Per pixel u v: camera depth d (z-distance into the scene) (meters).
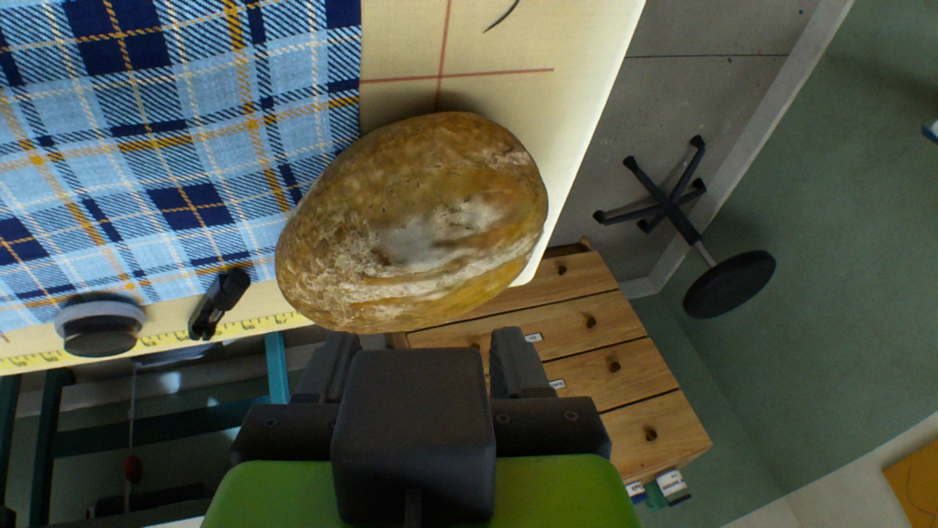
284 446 0.122
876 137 1.409
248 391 1.980
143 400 1.898
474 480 0.094
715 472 1.940
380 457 0.092
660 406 1.608
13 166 0.237
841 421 1.622
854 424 1.572
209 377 1.984
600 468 0.111
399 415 0.100
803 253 1.722
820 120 1.587
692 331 2.335
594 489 0.105
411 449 0.092
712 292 1.575
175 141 0.257
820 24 1.510
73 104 0.225
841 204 1.556
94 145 0.244
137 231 0.293
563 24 0.273
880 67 1.358
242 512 0.101
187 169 0.272
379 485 0.094
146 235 0.298
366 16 0.239
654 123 1.712
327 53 0.246
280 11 0.224
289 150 0.283
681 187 1.860
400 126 0.249
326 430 0.127
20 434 1.730
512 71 0.287
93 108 0.230
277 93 0.254
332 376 0.162
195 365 2.011
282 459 0.121
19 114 0.219
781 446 1.888
